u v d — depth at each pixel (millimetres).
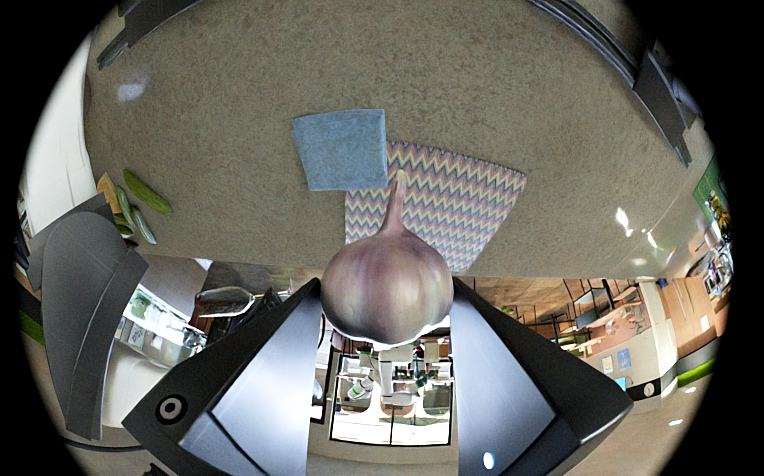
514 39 116
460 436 59
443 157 264
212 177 312
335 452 3049
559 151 213
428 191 315
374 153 261
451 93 193
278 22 125
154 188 322
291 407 56
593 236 328
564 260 414
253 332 51
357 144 253
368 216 372
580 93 132
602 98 119
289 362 59
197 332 3904
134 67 97
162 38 85
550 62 120
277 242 463
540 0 53
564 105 157
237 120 229
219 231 445
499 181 278
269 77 183
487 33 121
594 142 176
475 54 146
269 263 544
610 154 176
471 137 235
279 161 291
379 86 198
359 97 211
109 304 54
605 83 99
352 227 398
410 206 344
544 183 264
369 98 211
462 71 167
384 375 1755
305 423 64
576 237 343
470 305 66
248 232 440
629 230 278
